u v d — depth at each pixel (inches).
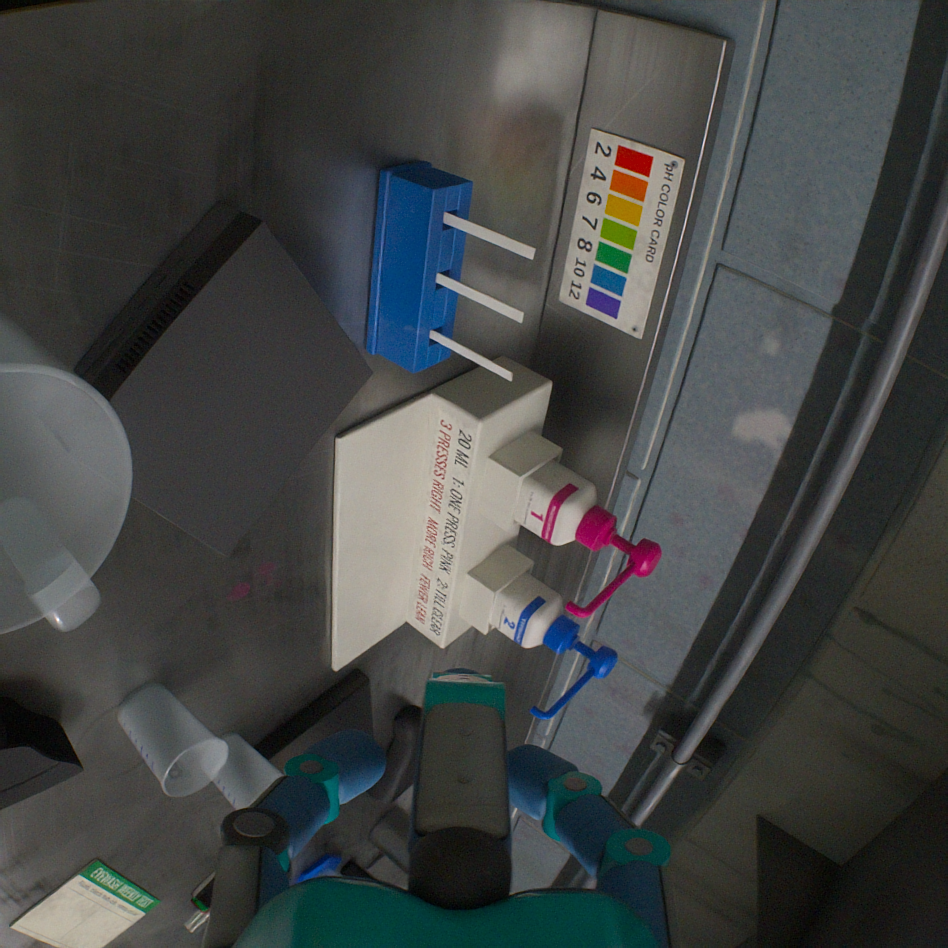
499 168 18.66
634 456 24.79
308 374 14.89
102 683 16.16
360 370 16.07
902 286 16.66
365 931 3.26
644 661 27.94
